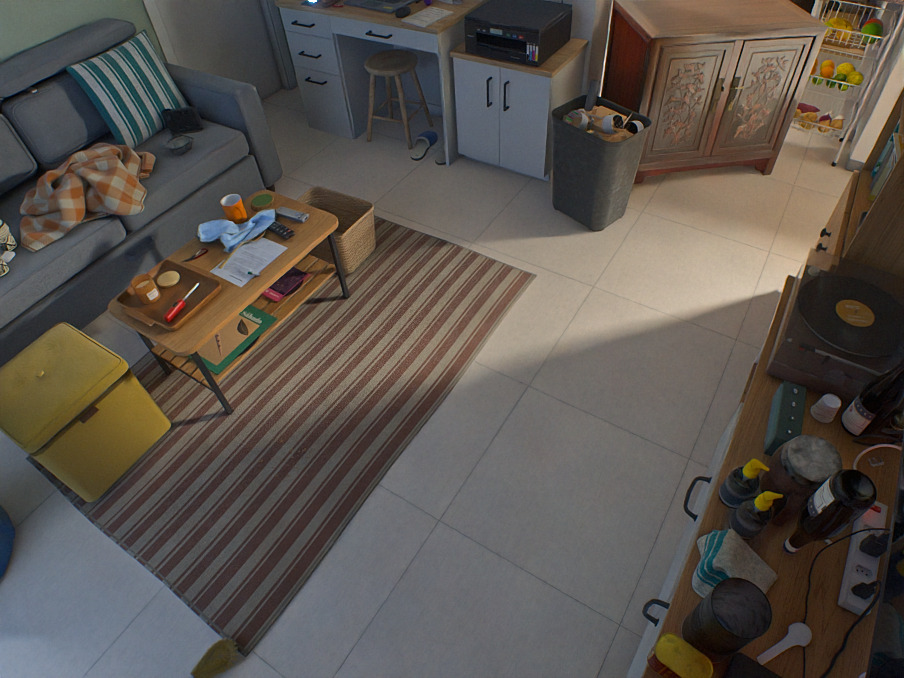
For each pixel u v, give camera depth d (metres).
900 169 1.383
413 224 2.814
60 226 2.172
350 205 2.615
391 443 1.994
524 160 2.902
